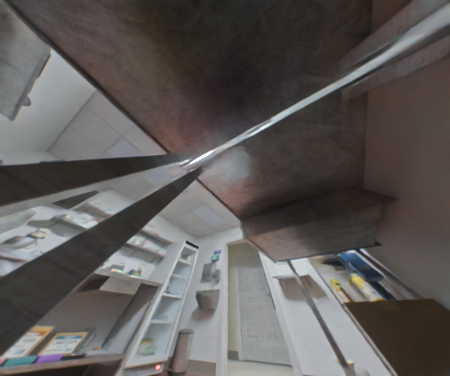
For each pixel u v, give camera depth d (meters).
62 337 1.083
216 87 0.288
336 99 0.301
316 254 0.624
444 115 0.221
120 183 2.429
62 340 1.076
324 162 0.416
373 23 0.226
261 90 0.291
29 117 1.378
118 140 1.861
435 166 0.273
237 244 4.134
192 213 3.059
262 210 0.591
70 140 1.870
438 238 0.364
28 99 1.070
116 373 1.062
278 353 1.782
